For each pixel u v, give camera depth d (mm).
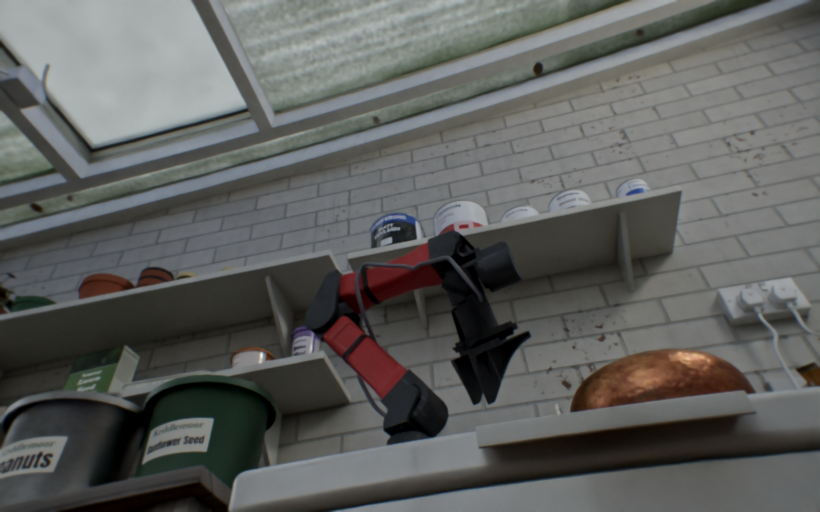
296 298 1630
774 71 1900
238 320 1684
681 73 2004
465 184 1885
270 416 1028
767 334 1323
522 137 1978
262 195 2091
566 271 1553
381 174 2020
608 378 764
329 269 1552
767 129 1740
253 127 2019
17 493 841
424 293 1585
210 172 2178
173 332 1705
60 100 2017
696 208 1602
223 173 2155
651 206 1402
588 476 604
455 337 1493
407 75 2023
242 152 2145
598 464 615
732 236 1516
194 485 736
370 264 1036
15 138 1997
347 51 1944
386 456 661
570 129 1947
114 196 2198
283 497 658
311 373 1333
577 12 1985
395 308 1602
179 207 2150
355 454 673
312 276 1568
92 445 905
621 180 1736
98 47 1901
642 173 1736
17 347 1706
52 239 2177
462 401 1368
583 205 1410
